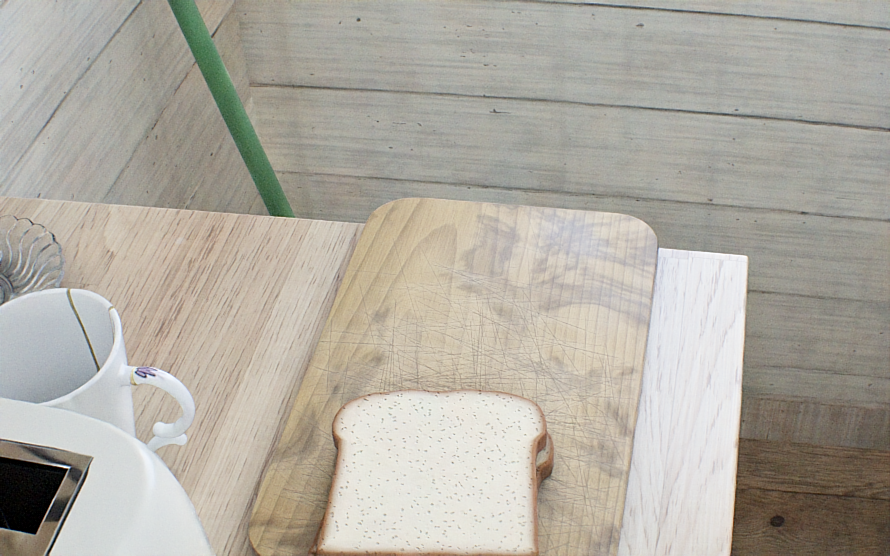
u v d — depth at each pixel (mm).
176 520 464
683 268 819
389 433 669
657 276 815
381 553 610
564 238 819
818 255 1669
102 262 854
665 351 764
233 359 777
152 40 1352
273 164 1746
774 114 1541
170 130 1426
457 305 777
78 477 458
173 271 843
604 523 647
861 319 1726
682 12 1476
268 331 795
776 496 1814
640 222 827
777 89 1517
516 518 622
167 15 1383
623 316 762
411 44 1577
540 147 1644
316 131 1695
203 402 751
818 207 1619
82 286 836
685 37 1496
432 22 1551
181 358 780
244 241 863
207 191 1553
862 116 1516
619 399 712
